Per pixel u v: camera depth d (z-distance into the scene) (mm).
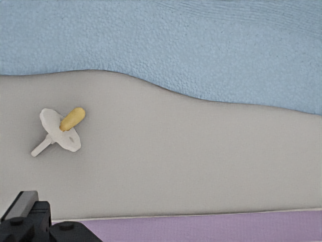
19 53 410
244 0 419
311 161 448
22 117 427
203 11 418
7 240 147
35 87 424
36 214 194
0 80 421
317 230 454
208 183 445
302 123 442
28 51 410
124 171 439
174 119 435
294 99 432
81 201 441
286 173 448
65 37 411
